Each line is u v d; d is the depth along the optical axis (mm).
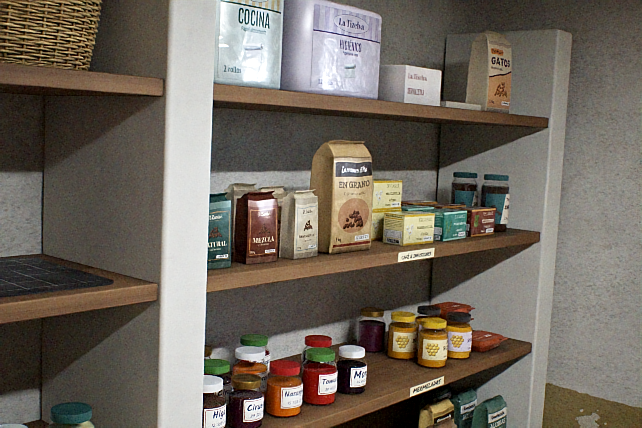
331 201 1750
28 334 1602
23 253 1577
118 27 1399
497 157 2501
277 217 1628
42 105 1576
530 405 2465
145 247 1374
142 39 1355
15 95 1532
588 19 2476
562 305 2573
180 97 1335
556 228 2472
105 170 1442
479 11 2722
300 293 2210
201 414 1442
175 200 1349
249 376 1656
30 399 1619
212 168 1924
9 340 1572
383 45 2376
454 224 2117
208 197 1404
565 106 2435
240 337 1946
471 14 2721
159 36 1325
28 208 1576
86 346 1508
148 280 1372
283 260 1653
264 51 1551
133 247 1396
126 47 1386
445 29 2613
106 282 1322
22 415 1609
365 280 2427
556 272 2582
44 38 1210
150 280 1369
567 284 2559
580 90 2504
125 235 1410
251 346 1829
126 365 1426
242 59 1510
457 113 1999
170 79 1317
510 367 2502
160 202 1341
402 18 2433
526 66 2423
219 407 1541
